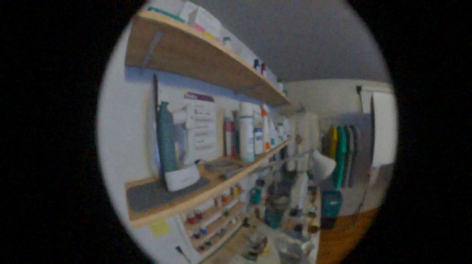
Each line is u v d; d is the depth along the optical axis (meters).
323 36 0.620
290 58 1.079
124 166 0.206
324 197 1.496
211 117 0.586
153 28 0.133
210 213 0.461
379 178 0.879
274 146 0.841
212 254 0.475
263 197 0.893
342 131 1.043
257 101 1.053
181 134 0.436
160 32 0.155
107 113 0.149
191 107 0.326
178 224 0.338
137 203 0.139
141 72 0.251
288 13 0.491
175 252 0.277
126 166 0.214
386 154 0.500
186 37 0.213
